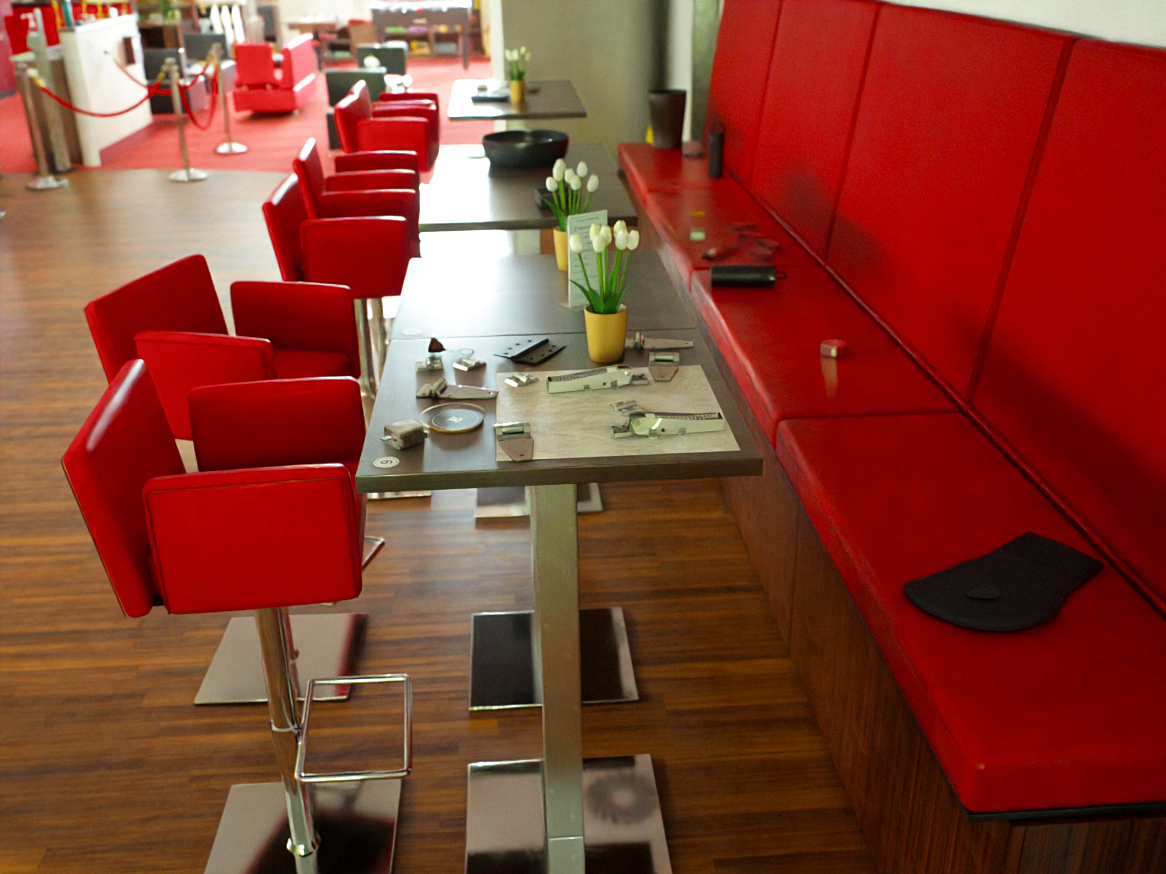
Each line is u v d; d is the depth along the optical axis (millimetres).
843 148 3956
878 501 2380
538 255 2961
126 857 2457
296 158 4153
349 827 2510
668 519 3823
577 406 2012
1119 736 1687
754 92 5315
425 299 2621
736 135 5610
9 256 7184
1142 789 1684
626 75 8871
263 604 1958
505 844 2458
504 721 2859
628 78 8901
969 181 2915
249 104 12212
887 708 2266
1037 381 2489
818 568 2752
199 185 9149
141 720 2888
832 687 2671
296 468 1884
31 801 2623
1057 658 1868
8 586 3501
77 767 2728
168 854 2463
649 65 9179
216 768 2716
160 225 7891
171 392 2565
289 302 2874
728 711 2879
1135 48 2243
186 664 3107
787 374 3071
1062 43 2510
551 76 8315
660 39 9433
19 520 3899
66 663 3122
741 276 3789
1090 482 2251
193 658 3133
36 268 6908
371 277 3622
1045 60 2582
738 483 3717
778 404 2882
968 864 1876
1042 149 2588
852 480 2476
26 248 7364
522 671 3032
